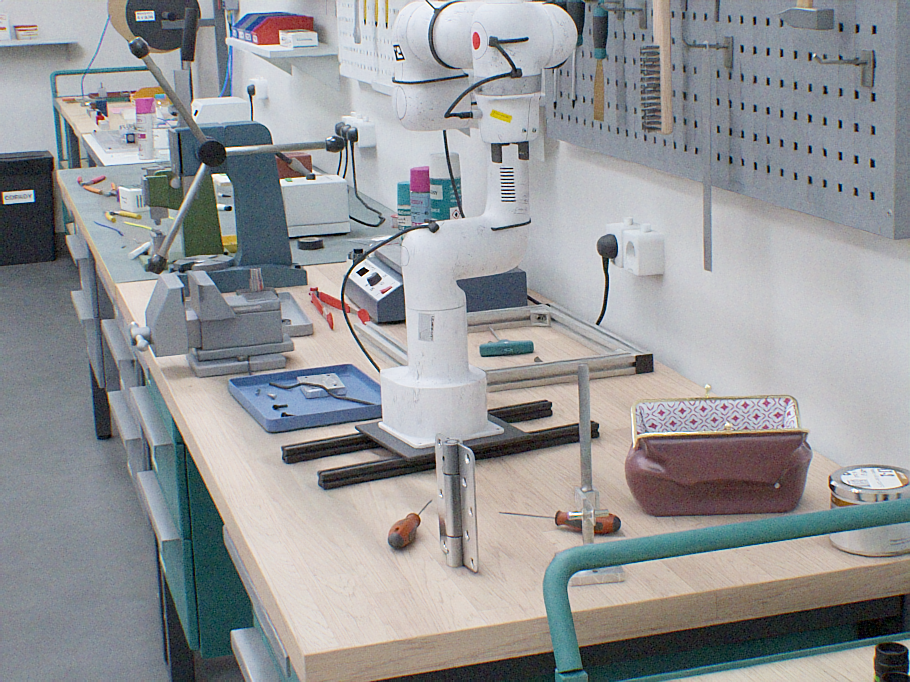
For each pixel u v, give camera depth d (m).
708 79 2.276
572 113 2.903
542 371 2.587
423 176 3.576
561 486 2.115
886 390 2.069
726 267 2.477
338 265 3.624
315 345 2.909
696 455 1.953
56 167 8.984
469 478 1.813
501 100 1.955
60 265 8.645
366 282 3.156
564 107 2.939
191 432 2.416
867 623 2.176
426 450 2.193
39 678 3.730
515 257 2.250
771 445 1.951
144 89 7.590
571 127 2.915
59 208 9.029
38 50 8.846
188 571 3.072
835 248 2.156
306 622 1.722
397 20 2.150
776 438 1.952
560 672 1.603
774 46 2.159
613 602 1.743
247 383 2.631
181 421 2.527
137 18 6.687
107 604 4.134
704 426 2.052
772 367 2.365
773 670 1.664
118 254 3.856
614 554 1.645
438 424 2.217
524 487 2.116
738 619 1.784
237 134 3.362
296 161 4.673
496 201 2.249
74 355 6.700
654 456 1.964
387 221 4.170
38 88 8.882
